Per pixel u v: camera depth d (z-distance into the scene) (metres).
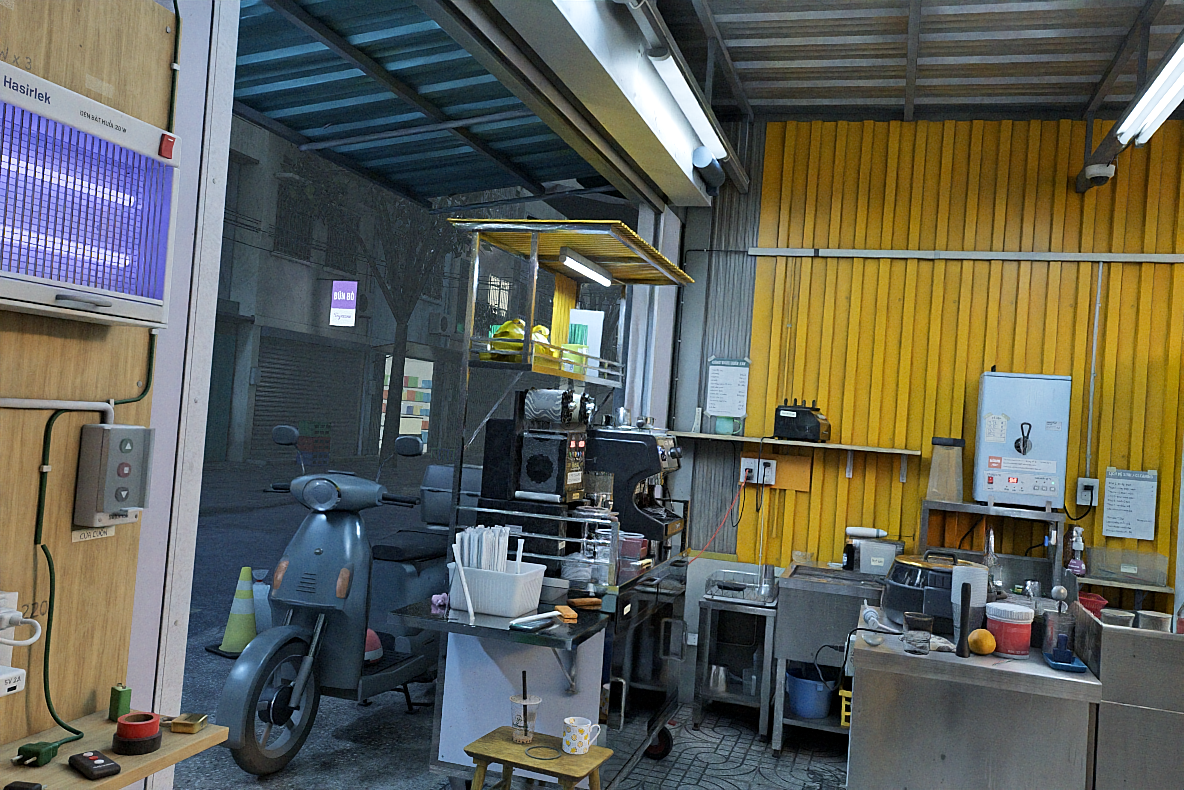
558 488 3.257
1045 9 3.514
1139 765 2.468
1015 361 4.526
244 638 5.233
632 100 3.161
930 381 4.631
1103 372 4.421
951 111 4.722
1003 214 4.571
